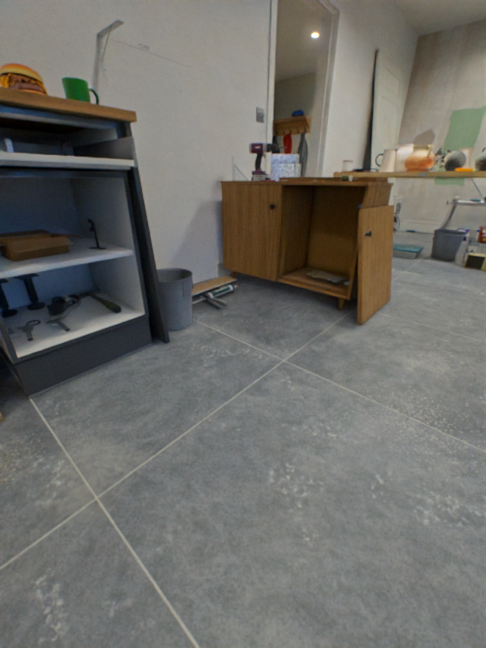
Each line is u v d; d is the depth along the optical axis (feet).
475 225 13.422
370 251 4.872
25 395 3.324
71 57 4.039
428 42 12.443
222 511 2.174
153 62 4.862
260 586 1.768
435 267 8.655
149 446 2.703
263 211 5.886
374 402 3.277
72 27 3.949
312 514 2.160
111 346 3.864
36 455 2.598
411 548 1.959
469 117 12.372
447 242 9.344
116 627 1.594
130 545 1.961
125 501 2.234
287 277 6.199
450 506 2.219
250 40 6.175
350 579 1.802
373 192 4.708
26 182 3.936
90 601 1.693
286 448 2.699
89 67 4.227
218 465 2.529
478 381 3.642
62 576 1.799
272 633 1.580
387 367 3.906
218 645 1.536
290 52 13.438
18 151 3.396
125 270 4.048
